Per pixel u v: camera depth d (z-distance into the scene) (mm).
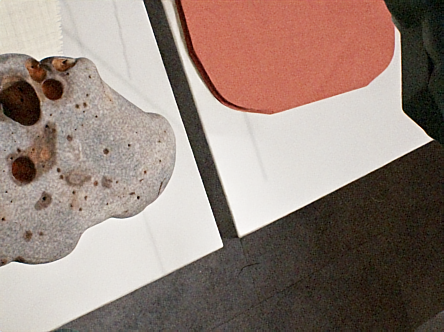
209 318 1308
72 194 349
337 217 1472
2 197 332
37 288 372
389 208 1548
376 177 1534
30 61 349
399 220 1561
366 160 491
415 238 1584
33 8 378
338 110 481
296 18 462
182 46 424
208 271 1313
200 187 425
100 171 357
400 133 510
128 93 405
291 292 1404
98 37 398
